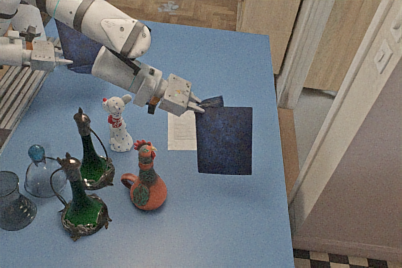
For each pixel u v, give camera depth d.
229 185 1.373
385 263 2.007
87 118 1.124
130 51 0.928
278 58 2.806
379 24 1.253
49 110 1.555
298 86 2.666
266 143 1.542
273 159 1.483
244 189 1.366
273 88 1.806
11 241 1.144
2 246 1.130
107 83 1.713
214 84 1.784
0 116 1.450
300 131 2.668
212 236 1.221
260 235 1.240
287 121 2.727
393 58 1.143
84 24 0.907
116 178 1.346
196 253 1.174
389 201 1.639
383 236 1.862
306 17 2.284
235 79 1.828
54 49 1.372
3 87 1.568
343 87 1.490
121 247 1.164
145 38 0.929
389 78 1.161
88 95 1.643
